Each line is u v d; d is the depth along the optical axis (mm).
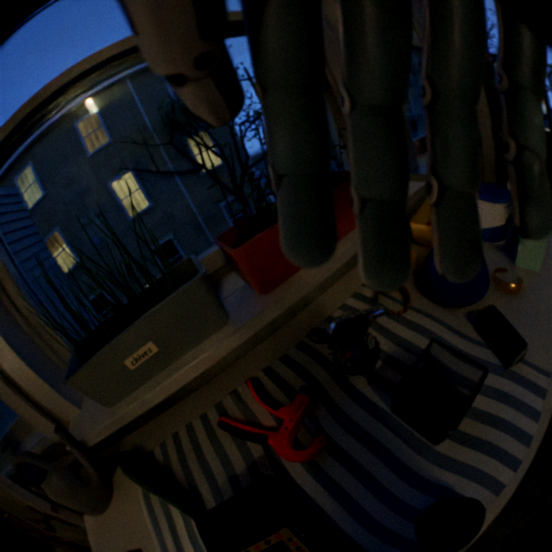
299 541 90
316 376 315
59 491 121
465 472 116
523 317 197
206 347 276
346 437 225
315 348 357
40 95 116
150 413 345
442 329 274
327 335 367
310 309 434
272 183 52
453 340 251
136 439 316
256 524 130
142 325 228
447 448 153
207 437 290
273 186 52
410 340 290
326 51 304
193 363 264
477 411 162
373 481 167
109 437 309
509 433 112
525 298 212
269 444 241
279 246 288
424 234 405
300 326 410
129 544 119
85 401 272
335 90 367
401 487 146
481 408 161
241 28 254
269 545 92
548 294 179
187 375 265
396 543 89
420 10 297
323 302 435
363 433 220
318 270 316
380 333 325
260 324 296
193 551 127
